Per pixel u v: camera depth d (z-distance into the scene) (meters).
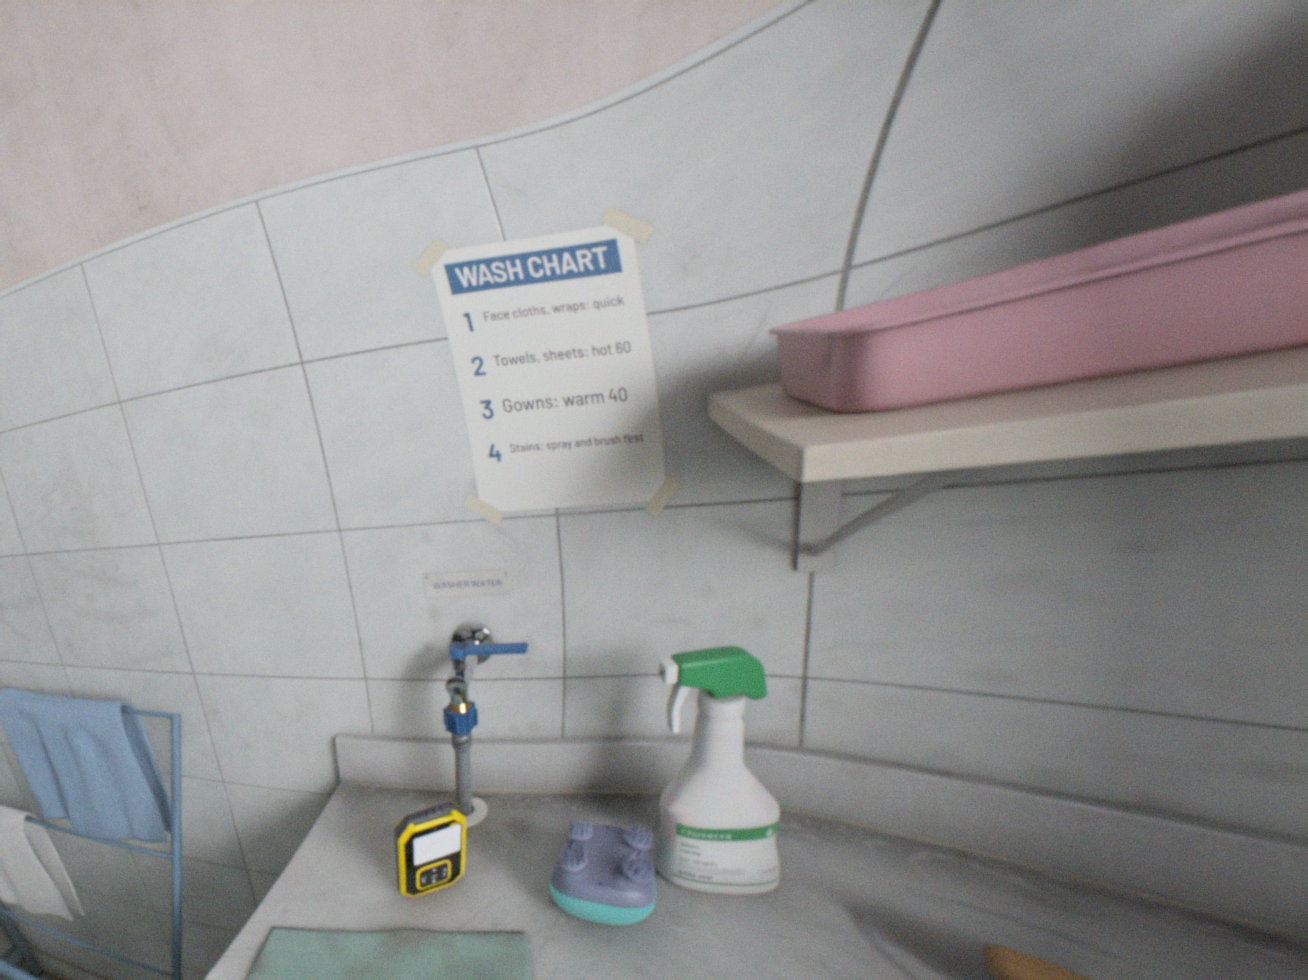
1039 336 0.289
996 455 0.268
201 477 0.840
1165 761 0.447
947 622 0.456
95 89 0.709
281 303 0.703
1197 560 0.409
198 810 1.063
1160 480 0.402
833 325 0.383
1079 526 0.418
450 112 0.518
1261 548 0.402
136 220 0.757
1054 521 0.420
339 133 0.589
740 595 0.518
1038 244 0.387
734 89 0.414
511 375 0.593
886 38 0.386
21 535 1.055
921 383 0.306
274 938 0.624
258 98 0.615
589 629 0.627
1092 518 0.415
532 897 0.554
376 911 0.622
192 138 0.676
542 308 0.548
